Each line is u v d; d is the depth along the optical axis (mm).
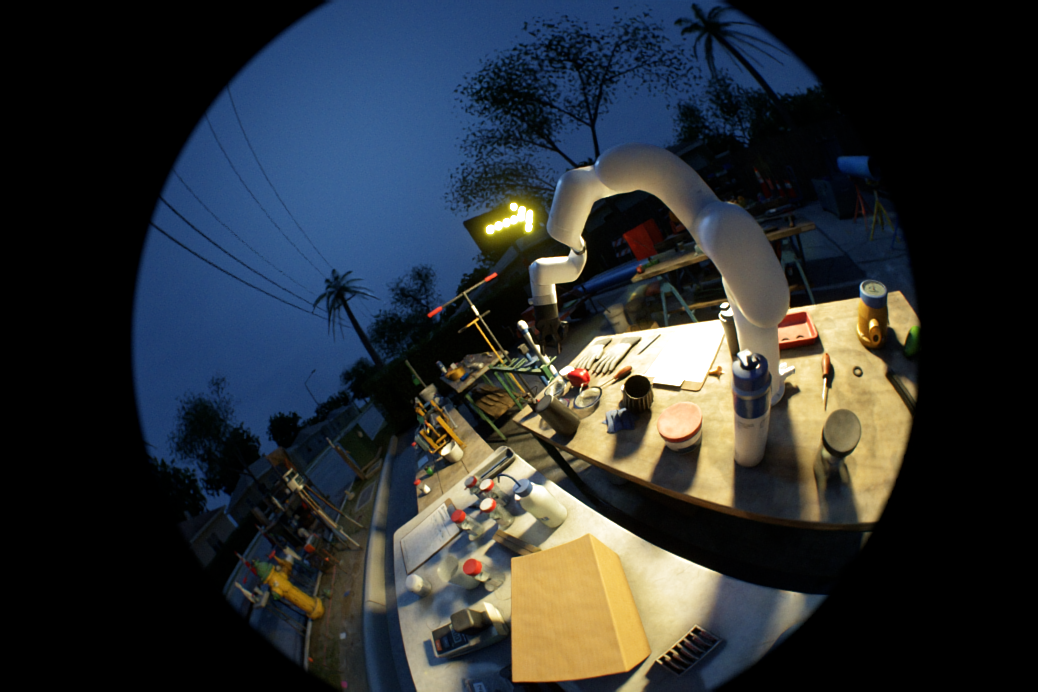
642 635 98
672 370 605
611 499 877
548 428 762
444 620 238
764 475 189
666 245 2202
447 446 1366
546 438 726
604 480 1009
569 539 388
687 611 106
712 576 137
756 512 153
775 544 189
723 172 2988
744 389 200
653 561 238
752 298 200
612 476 909
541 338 725
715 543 382
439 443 1404
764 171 2265
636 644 76
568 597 168
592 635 98
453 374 2584
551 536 418
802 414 190
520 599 188
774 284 169
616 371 819
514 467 754
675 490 307
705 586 129
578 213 409
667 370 622
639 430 507
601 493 944
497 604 273
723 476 256
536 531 453
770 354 253
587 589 170
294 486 1135
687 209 250
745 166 2635
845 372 121
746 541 294
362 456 3728
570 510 467
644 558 254
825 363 175
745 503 182
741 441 227
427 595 325
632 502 794
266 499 2254
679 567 195
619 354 867
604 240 7909
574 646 89
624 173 262
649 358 749
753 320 215
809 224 473
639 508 744
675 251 1910
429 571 418
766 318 195
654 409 533
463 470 1155
